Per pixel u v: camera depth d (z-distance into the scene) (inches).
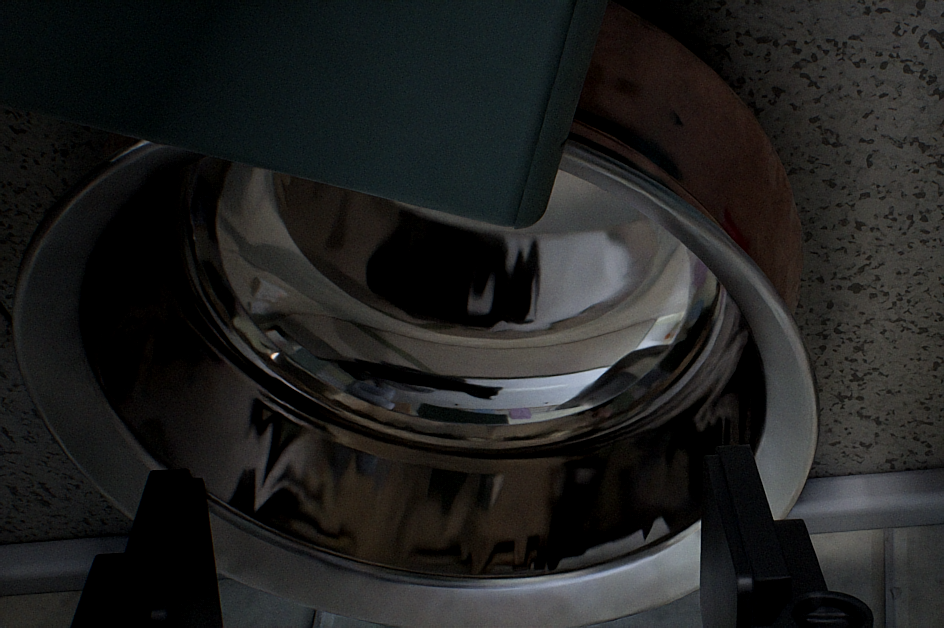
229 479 14.41
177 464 13.96
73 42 6.63
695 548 14.22
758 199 12.77
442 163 7.05
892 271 15.22
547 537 15.11
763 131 12.99
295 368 15.36
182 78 6.75
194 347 14.54
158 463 13.79
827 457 17.20
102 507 18.22
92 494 18.06
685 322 15.15
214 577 10.17
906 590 16.70
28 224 15.13
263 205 14.53
